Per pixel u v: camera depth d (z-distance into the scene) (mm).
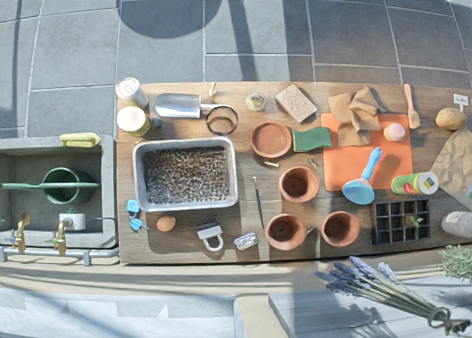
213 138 1117
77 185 1513
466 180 1226
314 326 510
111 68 2075
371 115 1180
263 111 1217
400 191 1161
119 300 812
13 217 1790
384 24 2173
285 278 952
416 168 1222
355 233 1107
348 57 2139
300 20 2148
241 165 1198
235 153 1201
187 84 1215
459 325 261
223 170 1192
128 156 1186
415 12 2193
